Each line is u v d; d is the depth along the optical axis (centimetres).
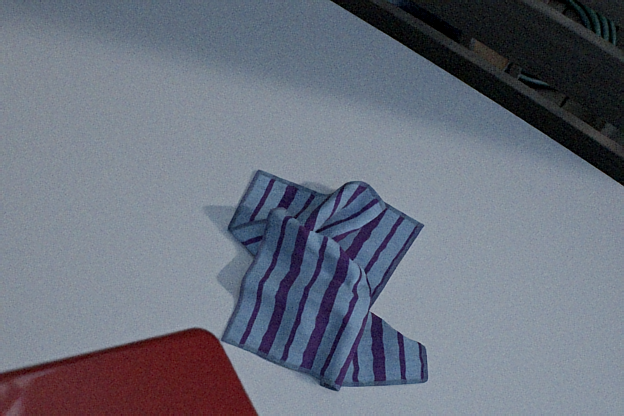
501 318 57.8
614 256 59.7
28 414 21.8
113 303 58.9
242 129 65.4
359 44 69.1
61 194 63.0
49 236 61.4
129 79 67.9
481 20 79.2
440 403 55.1
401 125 65.3
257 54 68.8
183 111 66.3
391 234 60.8
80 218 62.1
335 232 60.2
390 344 56.3
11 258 60.6
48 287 59.5
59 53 69.4
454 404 55.0
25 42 70.1
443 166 63.5
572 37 71.8
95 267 60.2
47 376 23.1
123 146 64.9
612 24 161.3
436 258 60.0
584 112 153.4
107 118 66.2
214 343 28.9
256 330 57.6
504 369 56.0
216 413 26.8
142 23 70.7
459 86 66.9
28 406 22.0
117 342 57.5
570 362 56.1
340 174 63.3
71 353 57.2
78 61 68.9
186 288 59.3
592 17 160.7
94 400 23.7
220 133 65.3
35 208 62.5
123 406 24.4
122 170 63.9
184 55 68.9
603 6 66.0
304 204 61.9
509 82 84.5
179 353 27.4
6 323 58.2
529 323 57.5
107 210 62.3
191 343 28.1
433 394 55.4
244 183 63.2
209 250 60.6
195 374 27.3
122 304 58.8
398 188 62.7
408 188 62.7
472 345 56.9
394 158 63.9
